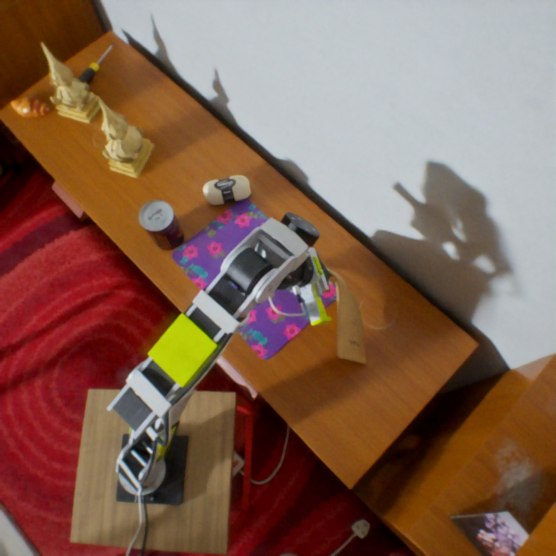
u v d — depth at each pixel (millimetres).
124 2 1229
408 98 692
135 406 639
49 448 1615
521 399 821
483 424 886
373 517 1512
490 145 635
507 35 494
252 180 1183
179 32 1116
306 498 1539
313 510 1526
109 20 1420
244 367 1021
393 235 1032
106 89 1297
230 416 1041
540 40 468
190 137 1232
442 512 763
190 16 1016
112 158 1158
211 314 630
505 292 861
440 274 998
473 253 851
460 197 765
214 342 627
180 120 1252
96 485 999
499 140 617
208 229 1137
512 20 476
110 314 1777
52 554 1493
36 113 1252
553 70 481
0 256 1874
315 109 908
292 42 809
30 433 1633
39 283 1829
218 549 950
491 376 1173
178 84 1375
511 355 1014
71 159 1220
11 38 1273
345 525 1507
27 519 1532
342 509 1524
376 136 820
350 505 1527
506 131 596
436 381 999
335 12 676
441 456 955
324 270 834
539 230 678
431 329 1038
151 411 634
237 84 1085
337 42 722
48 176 1996
